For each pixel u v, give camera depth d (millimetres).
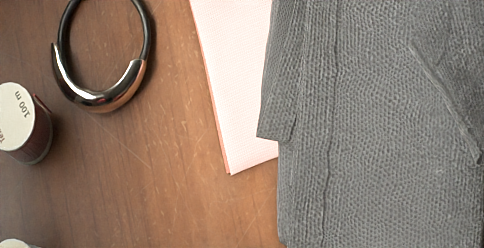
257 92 508
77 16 517
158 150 508
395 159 493
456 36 490
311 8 494
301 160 494
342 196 497
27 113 465
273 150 504
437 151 490
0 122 464
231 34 512
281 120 491
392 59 497
